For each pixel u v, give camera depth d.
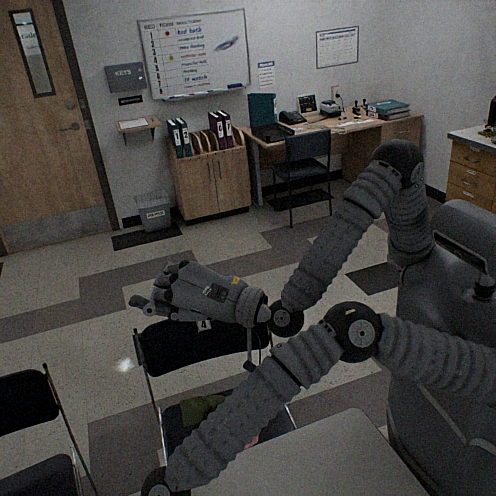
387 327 0.791
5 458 2.200
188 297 0.972
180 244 3.946
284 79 4.246
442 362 0.788
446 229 1.004
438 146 4.040
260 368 0.784
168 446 1.639
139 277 3.536
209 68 3.967
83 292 3.425
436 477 1.176
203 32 3.827
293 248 3.698
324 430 1.288
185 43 3.817
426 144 4.180
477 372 0.791
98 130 3.896
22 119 3.661
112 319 3.094
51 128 3.759
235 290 0.994
